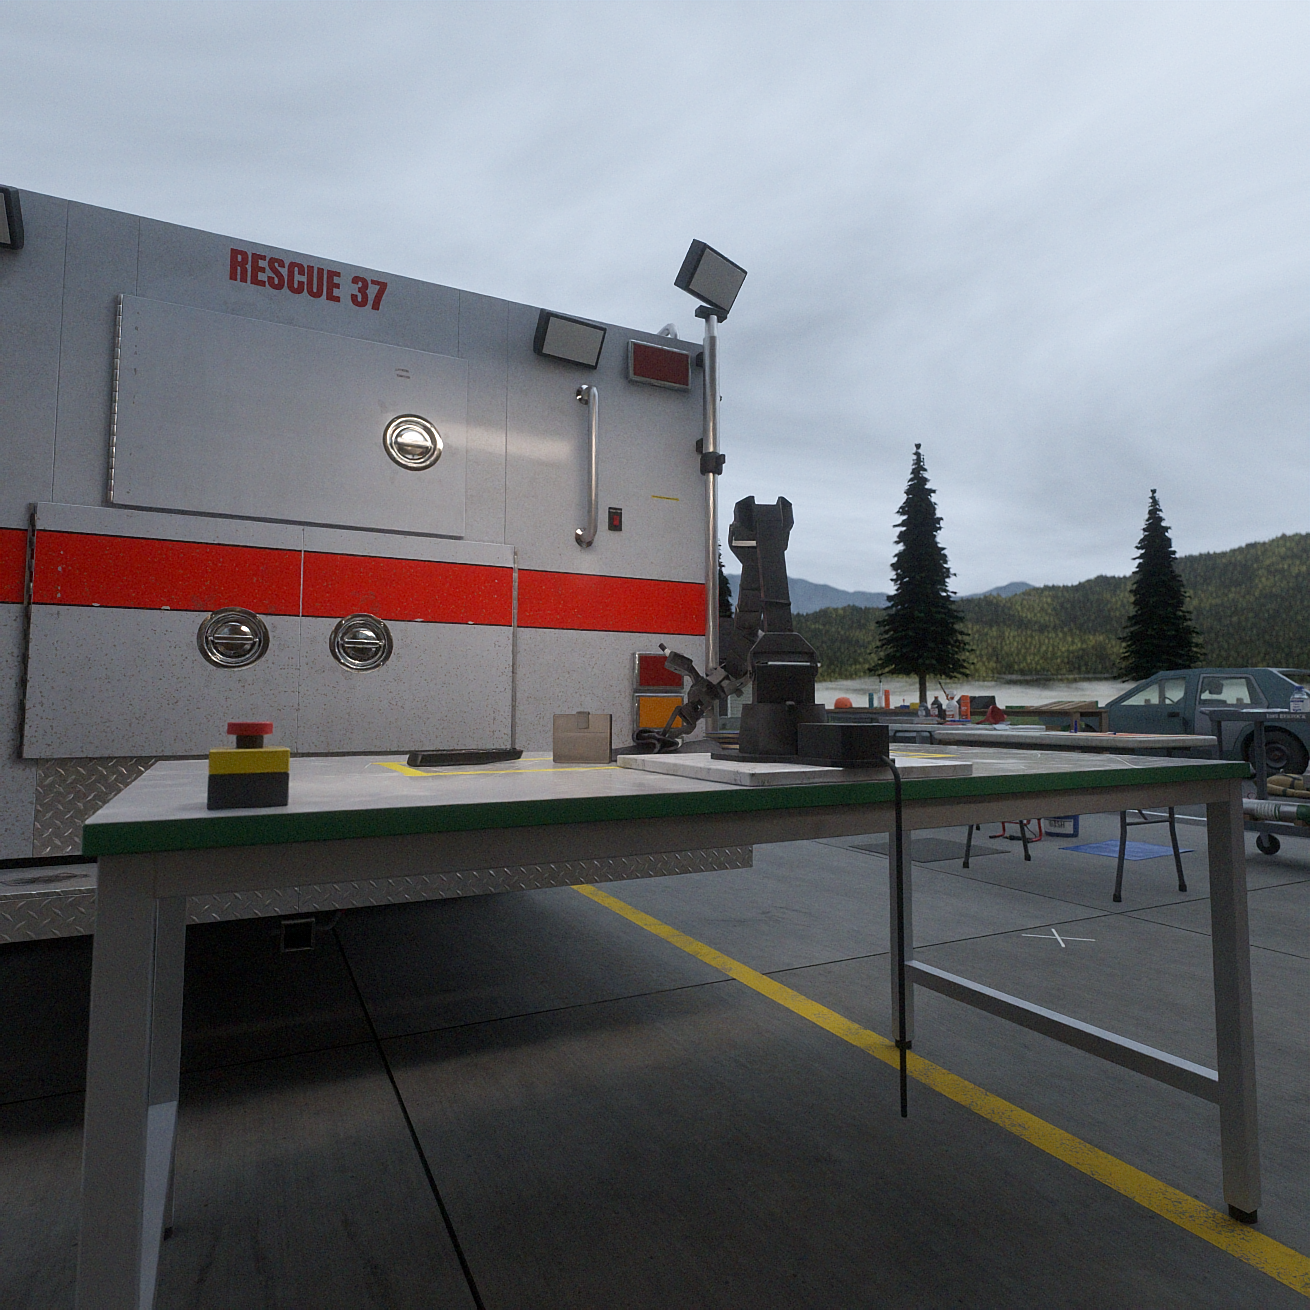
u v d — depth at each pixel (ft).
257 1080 6.308
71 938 10.161
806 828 3.305
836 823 3.377
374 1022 7.472
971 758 5.057
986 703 29.340
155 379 6.393
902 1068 3.215
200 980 8.610
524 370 7.811
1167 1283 4.099
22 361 6.057
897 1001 6.953
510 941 10.066
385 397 7.171
